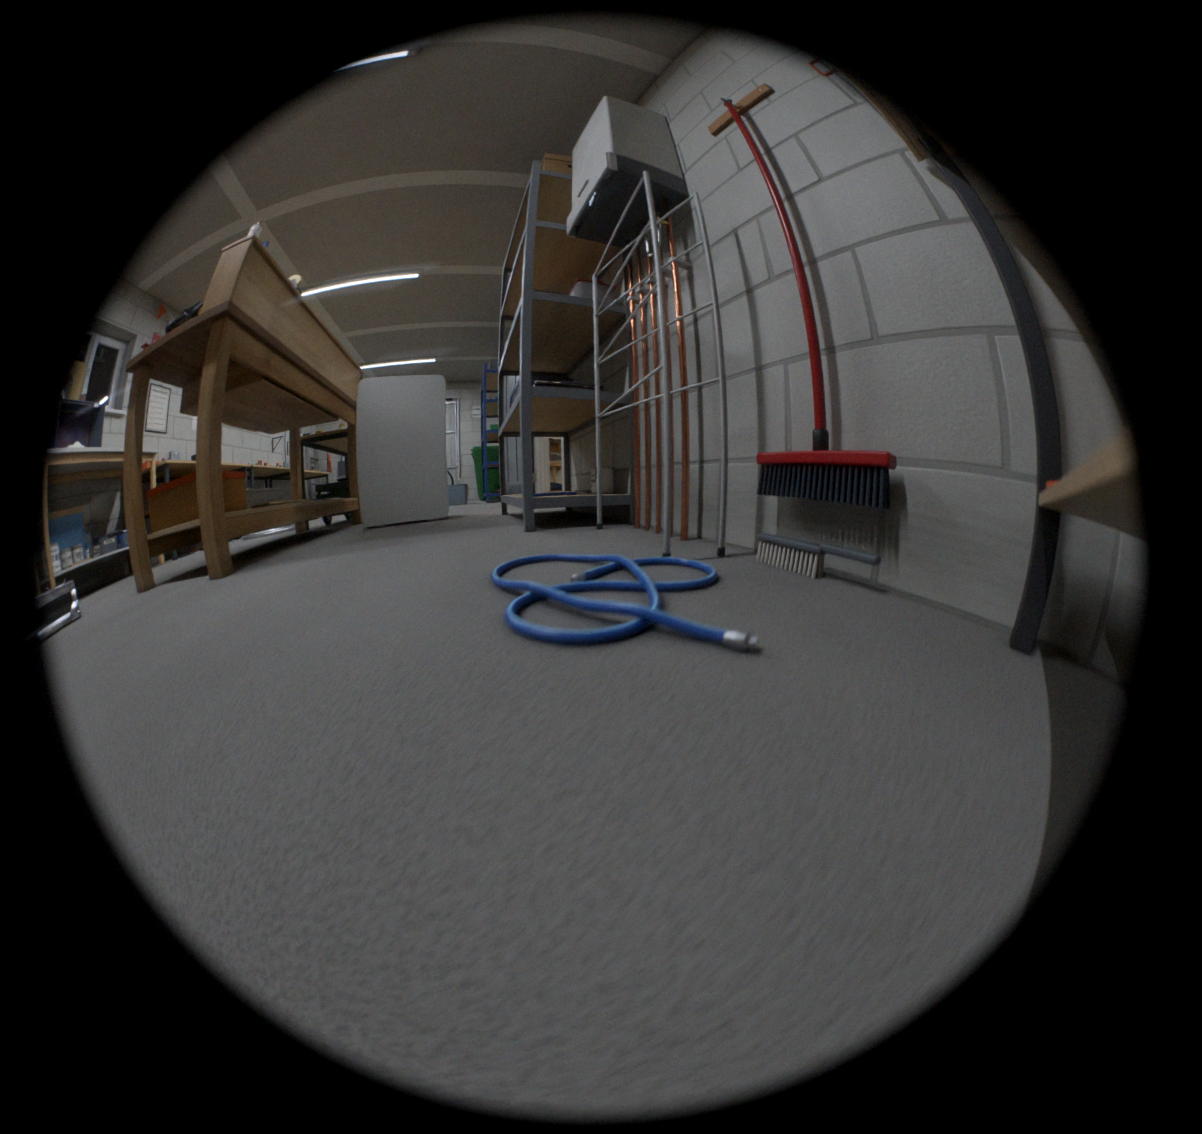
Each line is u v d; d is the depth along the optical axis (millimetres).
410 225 1270
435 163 741
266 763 115
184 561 934
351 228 1044
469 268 2044
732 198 442
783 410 573
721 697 218
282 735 143
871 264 261
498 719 201
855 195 187
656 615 322
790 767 143
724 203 473
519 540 932
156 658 151
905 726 142
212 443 468
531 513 1096
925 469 320
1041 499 107
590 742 182
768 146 243
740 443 712
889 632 276
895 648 242
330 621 344
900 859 61
